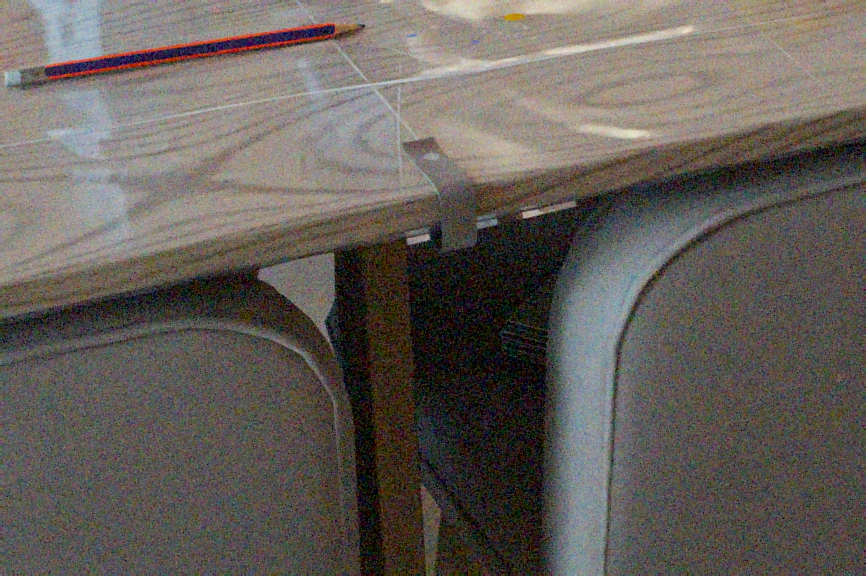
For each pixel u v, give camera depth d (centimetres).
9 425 92.1
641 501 107.2
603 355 101.9
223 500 98.3
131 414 94.1
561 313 104.4
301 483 99.6
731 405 106.0
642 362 102.3
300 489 99.8
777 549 113.4
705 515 109.5
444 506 129.7
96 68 106.4
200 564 99.8
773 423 107.9
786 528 112.7
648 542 109.1
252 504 99.1
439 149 97.3
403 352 110.0
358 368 111.7
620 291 100.9
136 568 98.5
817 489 112.0
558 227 150.6
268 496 99.2
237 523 99.3
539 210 254.4
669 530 109.1
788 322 104.7
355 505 102.9
